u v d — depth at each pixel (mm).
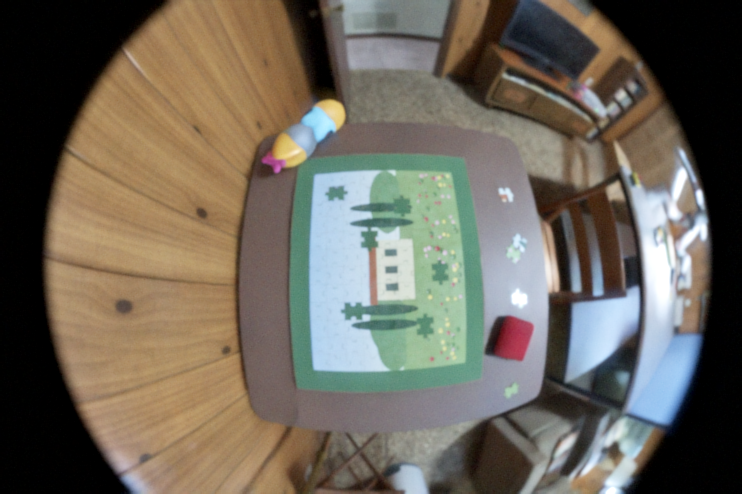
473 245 468
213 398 314
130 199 148
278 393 423
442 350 433
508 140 525
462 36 890
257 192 494
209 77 239
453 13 663
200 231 352
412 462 994
